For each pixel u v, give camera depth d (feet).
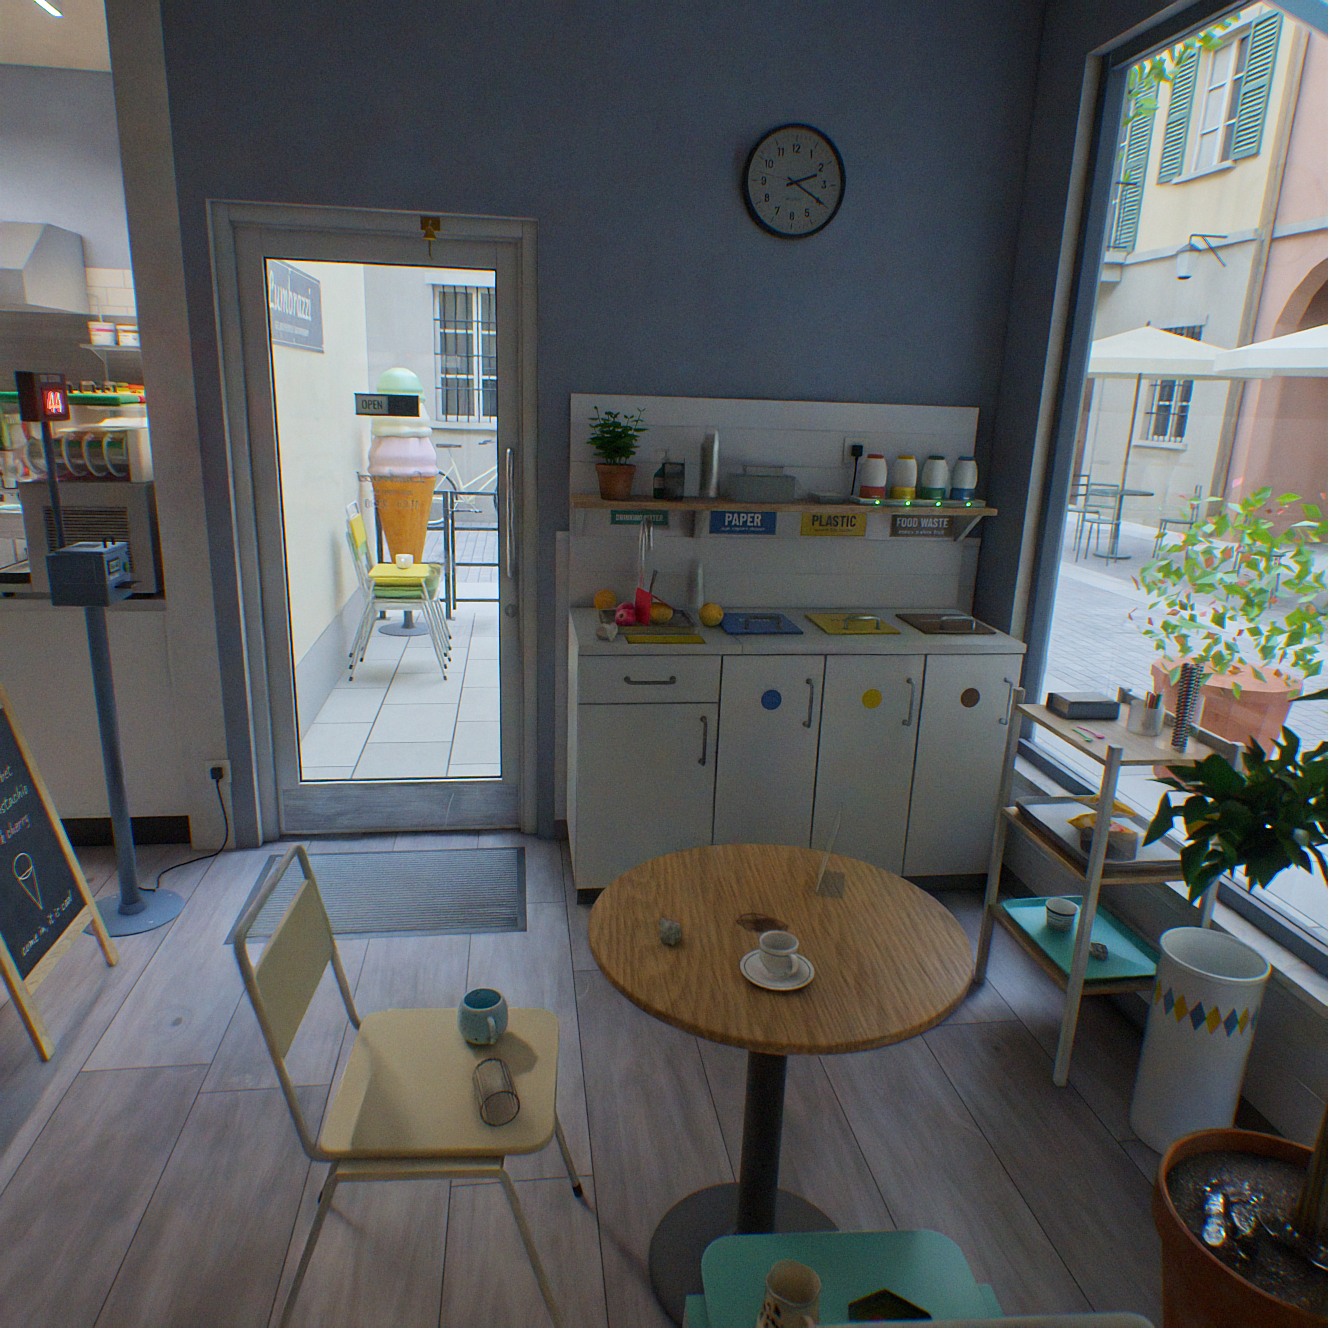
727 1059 8.329
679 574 11.476
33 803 8.650
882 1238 4.722
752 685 10.129
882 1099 7.919
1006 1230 6.706
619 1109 7.705
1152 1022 7.409
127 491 10.699
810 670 10.174
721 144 10.404
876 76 10.438
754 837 10.608
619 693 9.948
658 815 10.376
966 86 10.592
